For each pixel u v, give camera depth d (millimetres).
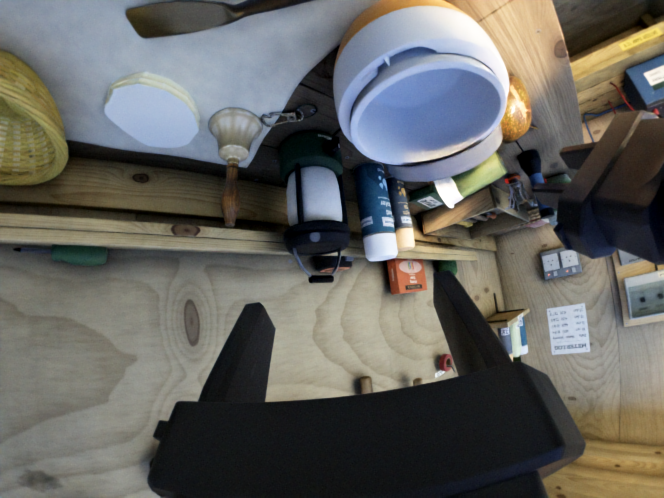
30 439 168
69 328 258
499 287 1381
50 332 236
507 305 1367
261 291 487
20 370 190
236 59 235
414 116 289
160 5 139
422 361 752
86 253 261
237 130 319
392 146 282
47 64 141
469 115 246
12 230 173
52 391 216
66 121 223
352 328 610
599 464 681
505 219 924
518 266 1330
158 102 240
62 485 174
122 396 285
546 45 228
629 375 813
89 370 263
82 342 266
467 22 147
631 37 526
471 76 223
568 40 898
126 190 349
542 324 1201
